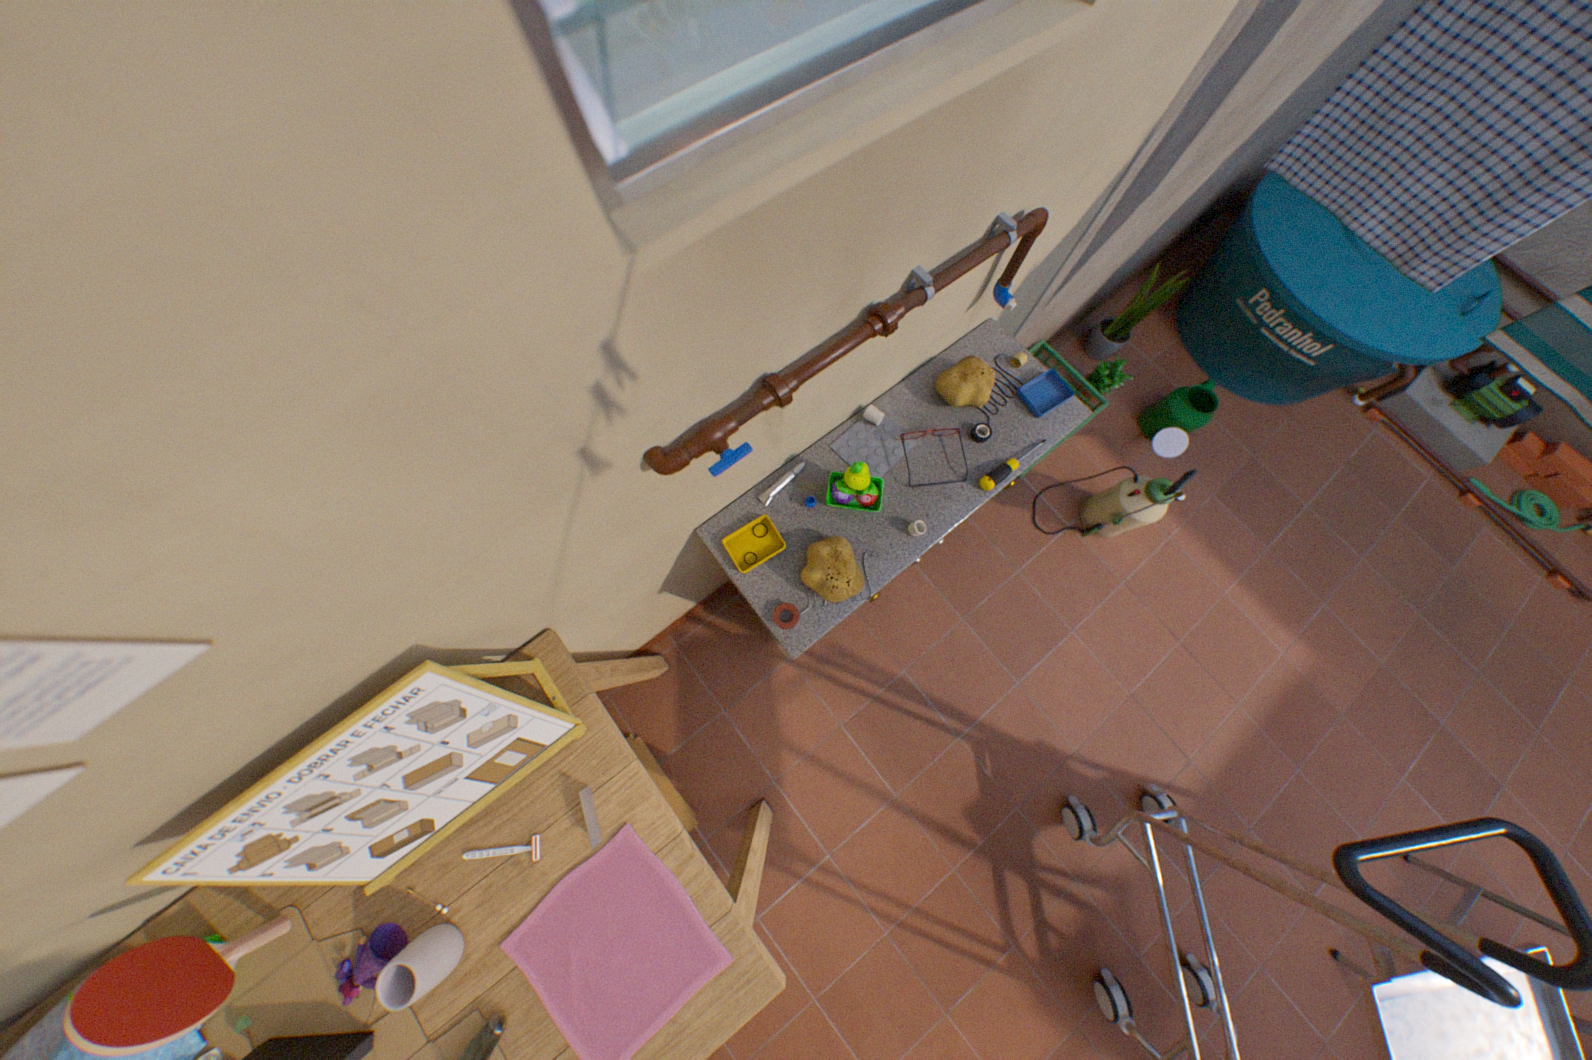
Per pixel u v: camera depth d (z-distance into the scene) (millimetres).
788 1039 1355
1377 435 1934
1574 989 566
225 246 213
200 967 608
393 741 607
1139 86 674
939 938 1431
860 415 1049
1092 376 1859
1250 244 1599
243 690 464
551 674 845
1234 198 2158
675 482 750
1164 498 1476
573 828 776
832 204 470
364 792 625
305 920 730
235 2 162
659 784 1537
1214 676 1655
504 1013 700
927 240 649
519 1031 694
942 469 1015
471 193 265
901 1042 1353
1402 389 1888
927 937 1432
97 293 195
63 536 256
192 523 303
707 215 385
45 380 204
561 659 853
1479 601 1733
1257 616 1716
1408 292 1463
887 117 421
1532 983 661
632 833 770
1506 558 1783
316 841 624
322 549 395
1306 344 1593
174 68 164
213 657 404
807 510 987
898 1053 1345
